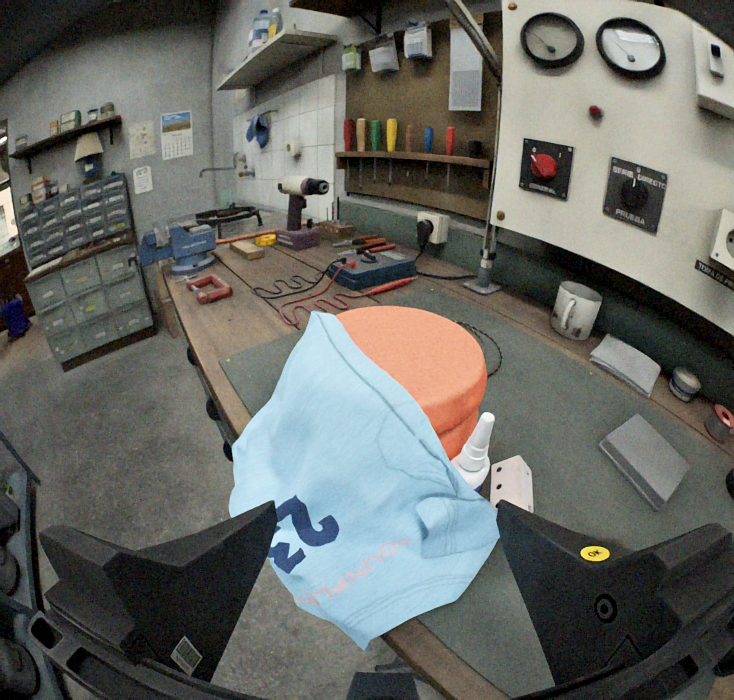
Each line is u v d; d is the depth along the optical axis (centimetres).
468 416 21.8
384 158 81.8
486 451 18.7
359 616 17.3
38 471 103.5
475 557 20.4
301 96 99.4
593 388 38.6
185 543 7.1
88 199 147.6
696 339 36.3
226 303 57.4
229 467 129.1
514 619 16.6
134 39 109.0
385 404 19.4
